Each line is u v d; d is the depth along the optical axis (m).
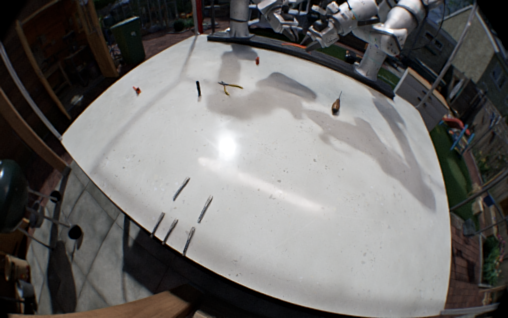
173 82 0.648
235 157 0.455
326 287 0.295
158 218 0.349
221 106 0.561
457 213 1.100
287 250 0.340
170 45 2.825
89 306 0.599
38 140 0.681
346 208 0.394
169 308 0.401
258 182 0.421
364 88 0.756
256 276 0.309
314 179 0.434
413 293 0.251
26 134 0.524
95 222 0.965
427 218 0.375
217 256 0.326
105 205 1.051
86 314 0.134
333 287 0.294
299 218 0.378
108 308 0.205
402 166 0.484
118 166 0.419
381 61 0.634
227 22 4.055
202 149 0.463
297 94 0.630
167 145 0.465
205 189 0.403
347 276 0.306
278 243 0.347
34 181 1.012
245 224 0.366
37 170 1.100
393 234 0.354
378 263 0.316
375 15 0.322
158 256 0.925
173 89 0.617
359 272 0.308
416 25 0.224
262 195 0.404
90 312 0.148
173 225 0.345
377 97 0.727
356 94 0.699
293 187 0.419
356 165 0.467
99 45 1.522
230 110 0.552
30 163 1.134
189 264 0.926
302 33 3.770
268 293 0.291
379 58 0.621
